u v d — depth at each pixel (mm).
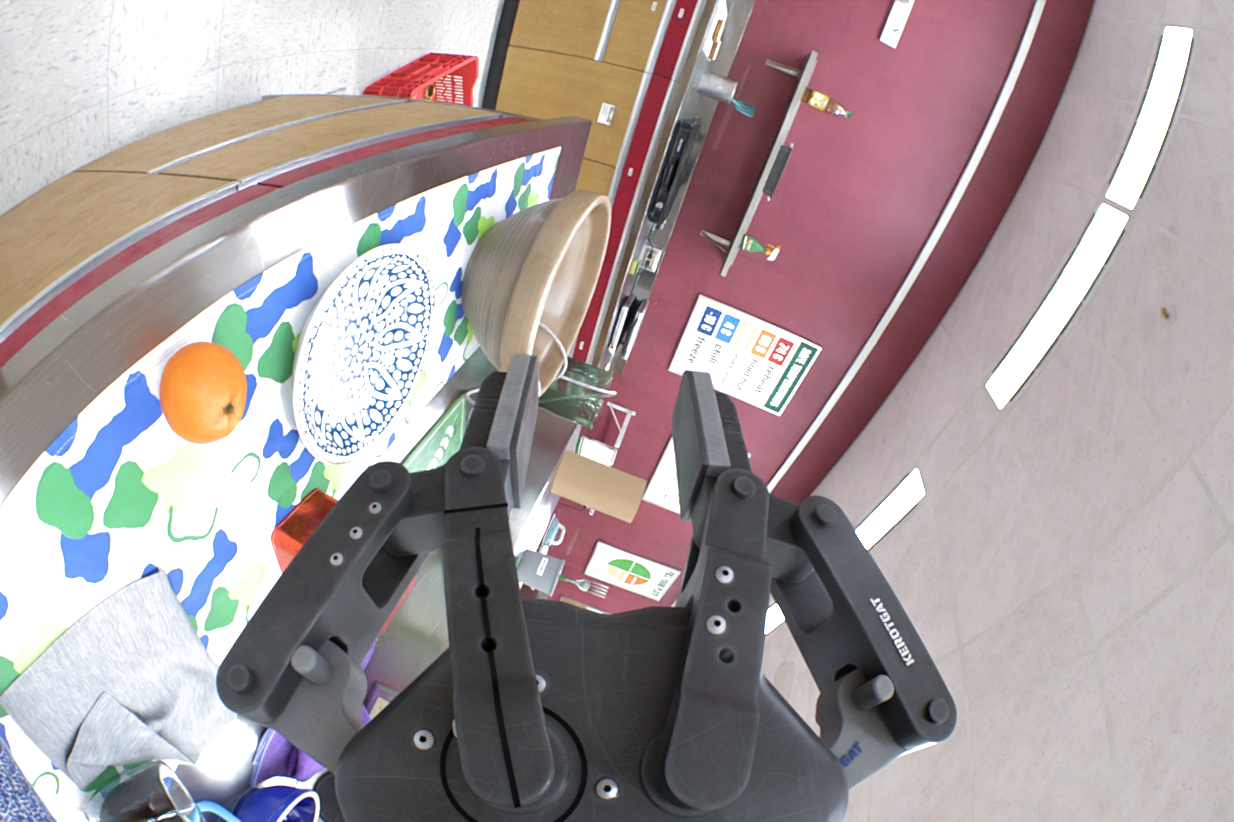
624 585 5051
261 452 291
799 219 2263
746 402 3148
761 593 74
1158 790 324
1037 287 1502
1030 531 1282
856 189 2051
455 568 71
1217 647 349
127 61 308
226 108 644
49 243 172
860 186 2032
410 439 571
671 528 4220
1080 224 1198
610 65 1496
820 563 87
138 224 216
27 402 87
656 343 3035
